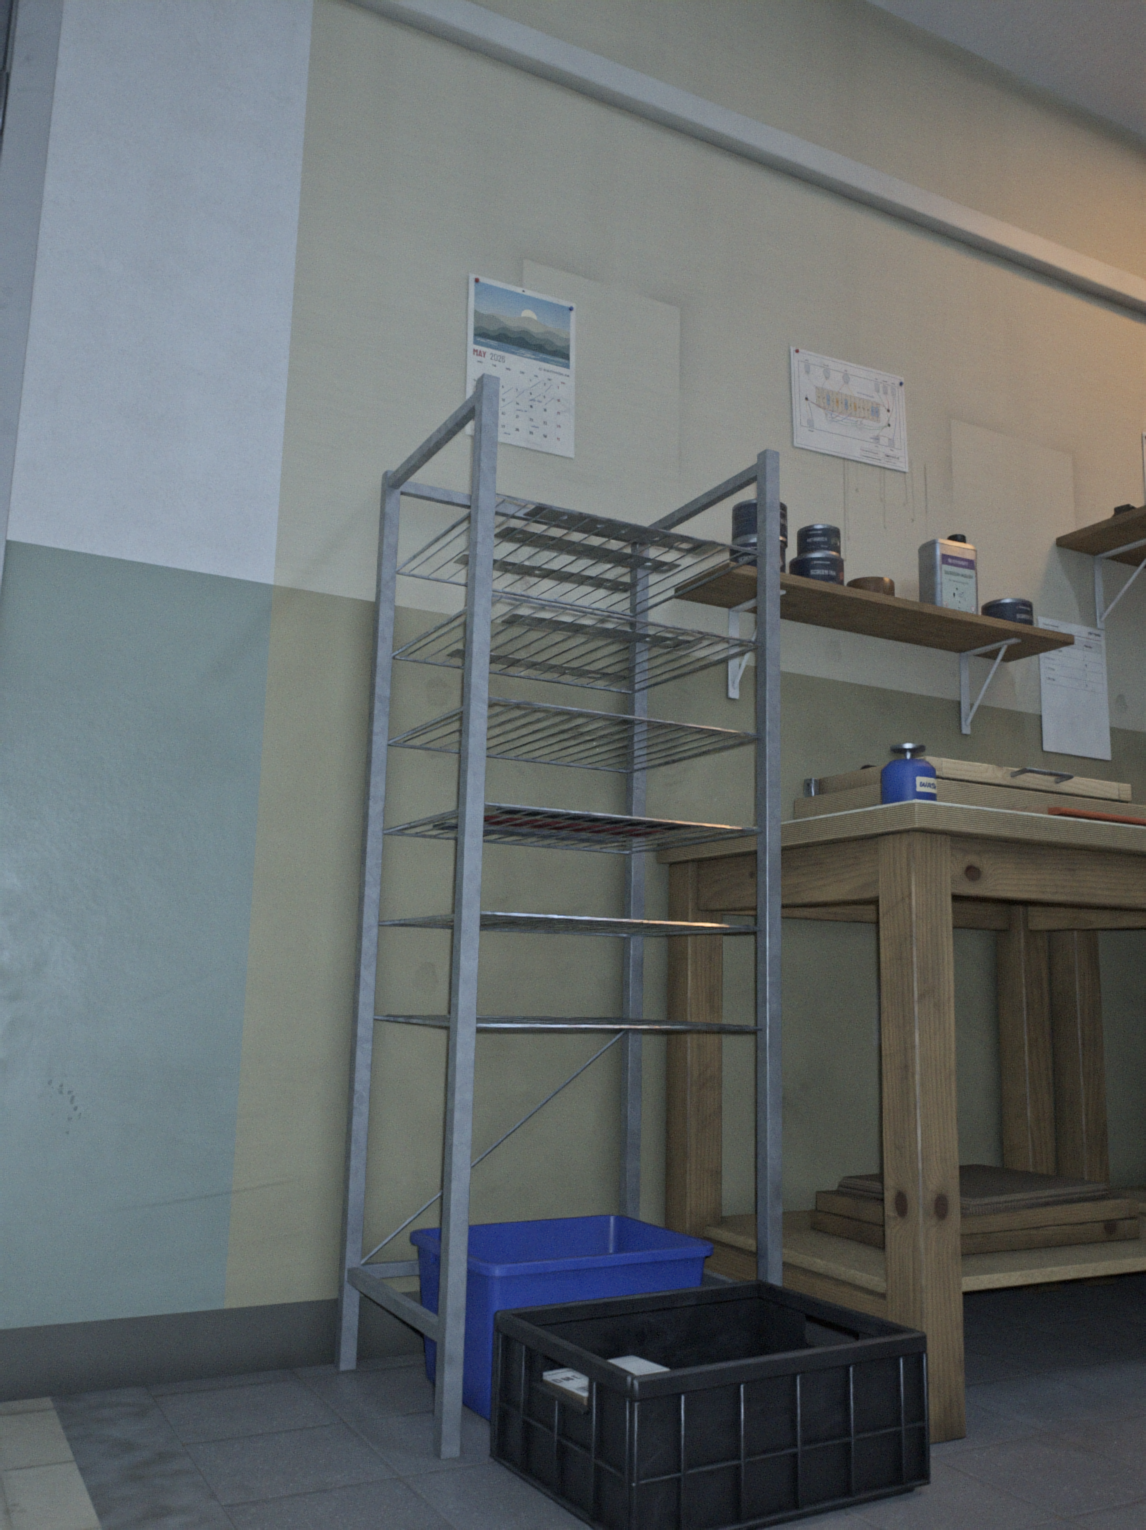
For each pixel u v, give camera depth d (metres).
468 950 1.595
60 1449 1.492
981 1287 1.752
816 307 2.607
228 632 1.936
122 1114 1.769
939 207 2.765
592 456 2.295
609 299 2.363
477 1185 1.997
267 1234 1.837
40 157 1.891
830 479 2.558
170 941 1.832
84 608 1.841
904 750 1.809
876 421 2.636
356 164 2.153
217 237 2.018
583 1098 2.105
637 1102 2.106
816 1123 2.318
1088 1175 2.510
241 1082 1.850
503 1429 1.468
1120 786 2.150
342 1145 1.906
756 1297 1.684
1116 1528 1.341
